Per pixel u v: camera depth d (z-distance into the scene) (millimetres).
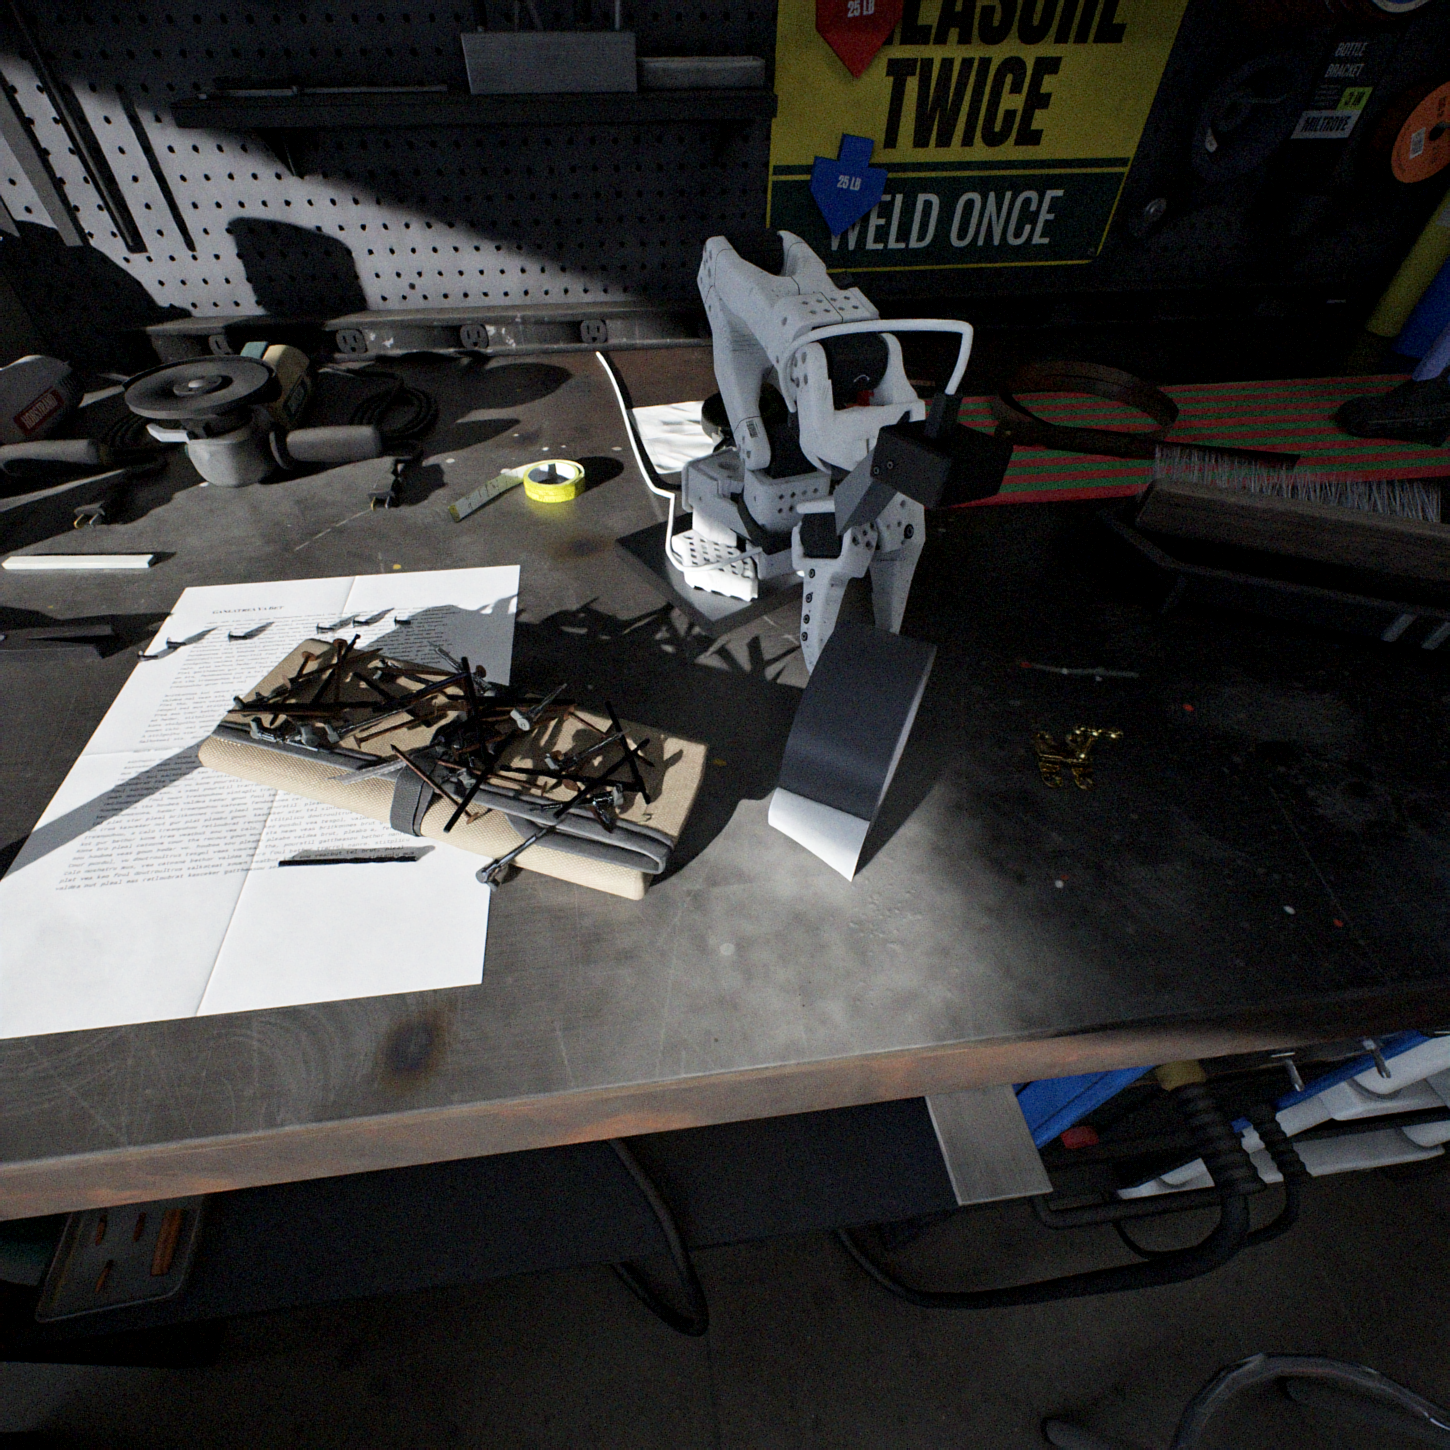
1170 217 927
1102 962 361
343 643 476
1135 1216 759
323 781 412
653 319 923
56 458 652
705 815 424
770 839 413
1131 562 607
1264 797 434
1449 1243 1050
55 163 774
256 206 822
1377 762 453
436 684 419
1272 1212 1076
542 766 410
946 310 959
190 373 648
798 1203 750
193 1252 709
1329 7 708
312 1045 333
